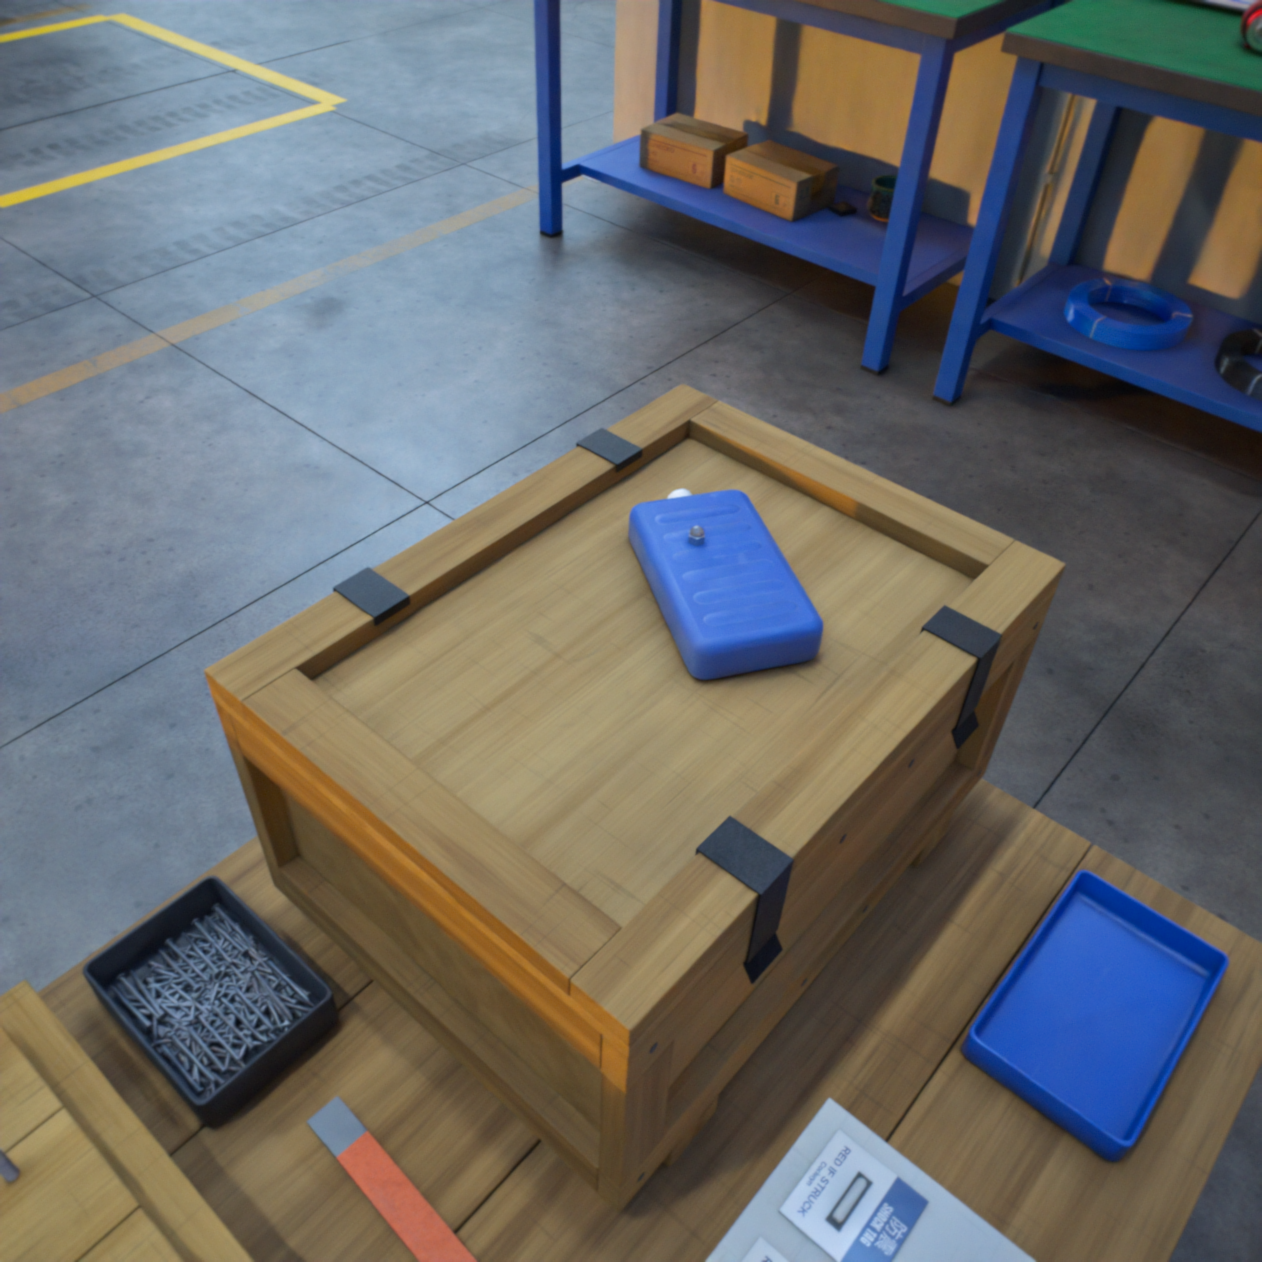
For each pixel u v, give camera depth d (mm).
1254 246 2536
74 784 1731
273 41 4497
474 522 810
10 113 3826
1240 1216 1315
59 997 815
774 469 884
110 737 1803
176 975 817
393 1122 756
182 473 2334
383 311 2873
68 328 2762
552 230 3207
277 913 871
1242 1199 1329
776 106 3169
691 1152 747
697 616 719
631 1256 700
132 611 2021
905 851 847
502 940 582
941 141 2900
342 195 3402
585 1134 685
